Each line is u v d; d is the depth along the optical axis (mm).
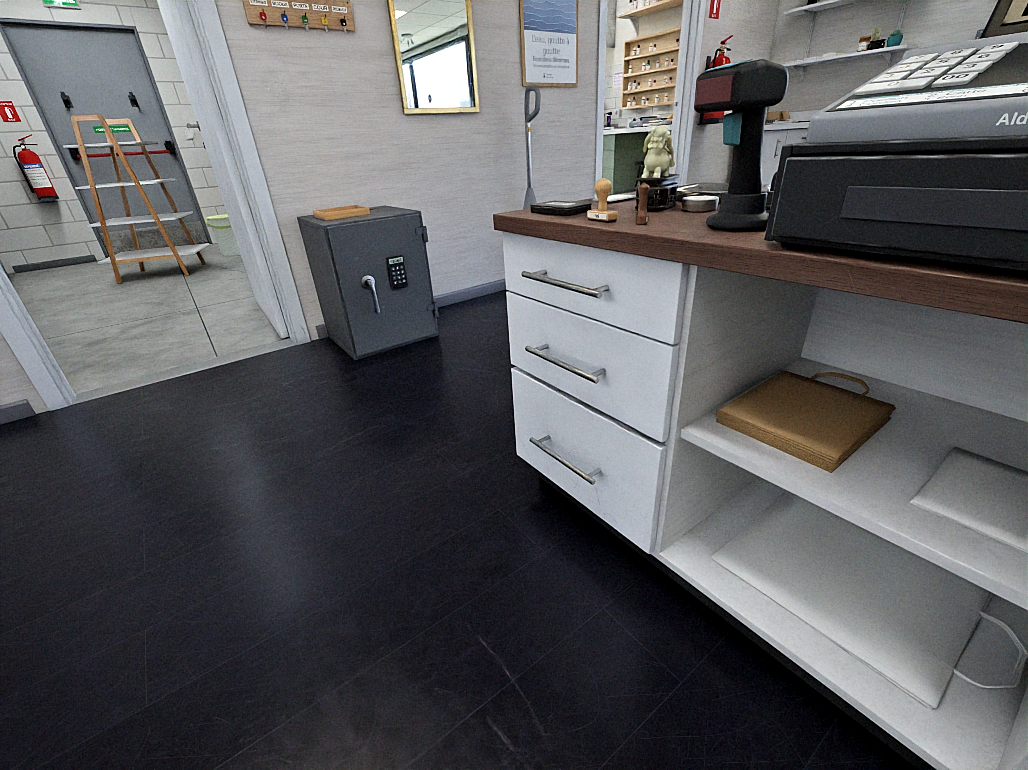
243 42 1816
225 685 839
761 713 747
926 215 412
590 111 2912
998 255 385
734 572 852
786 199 500
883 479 641
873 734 712
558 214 865
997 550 526
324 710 791
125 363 2249
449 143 2446
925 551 540
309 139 2061
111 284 3807
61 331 2762
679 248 619
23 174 4234
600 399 874
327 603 979
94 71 4398
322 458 1448
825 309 924
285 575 1051
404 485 1308
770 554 883
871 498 610
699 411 799
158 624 958
